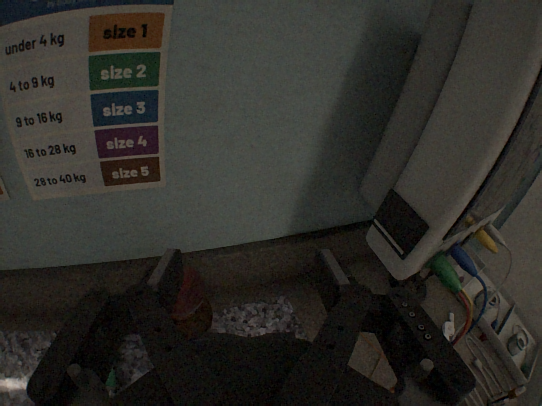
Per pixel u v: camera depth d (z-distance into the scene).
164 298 0.098
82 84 0.134
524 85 0.095
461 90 0.139
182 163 0.225
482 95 0.125
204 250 0.315
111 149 0.180
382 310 0.091
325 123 0.263
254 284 0.399
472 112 0.135
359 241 0.456
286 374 0.059
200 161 0.232
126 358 0.248
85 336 0.057
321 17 0.179
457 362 0.055
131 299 0.081
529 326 0.378
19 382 0.142
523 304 0.667
